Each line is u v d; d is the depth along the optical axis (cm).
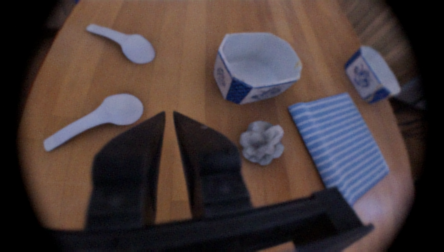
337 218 6.8
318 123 31.5
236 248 7.1
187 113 25.8
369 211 27.8
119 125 22.5
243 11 39.6
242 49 29.7
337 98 35.9
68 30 25.8
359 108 37.6
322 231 7.2
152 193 9.7
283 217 6.6
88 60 24.8
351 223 6.7
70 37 25.4
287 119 30.4
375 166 31.5
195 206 8.9
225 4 38.9
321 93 35.6
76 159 19.6
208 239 5.7
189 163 11.2
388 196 30.3
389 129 38.3
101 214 5.5
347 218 6.9
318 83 36.6
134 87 25.1
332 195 7.7
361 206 27.7
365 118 36.9
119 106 21.2
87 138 20.8
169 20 32.2
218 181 7.3
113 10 29.8
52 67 22.8
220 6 38.1
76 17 27.2
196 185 8.0
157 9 32.6
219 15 36.6
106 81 24.3
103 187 6.3
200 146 7.9
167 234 5.6
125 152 7.0
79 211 17.6
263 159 23.4
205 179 7.3
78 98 22.3
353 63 38.7
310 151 28.4
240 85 23.9
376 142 35.0
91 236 5.0
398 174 33.5
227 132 26.3
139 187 6.6
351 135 32.8
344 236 5.2
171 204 20.7
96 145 20.8
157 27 30.8
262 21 40.0
